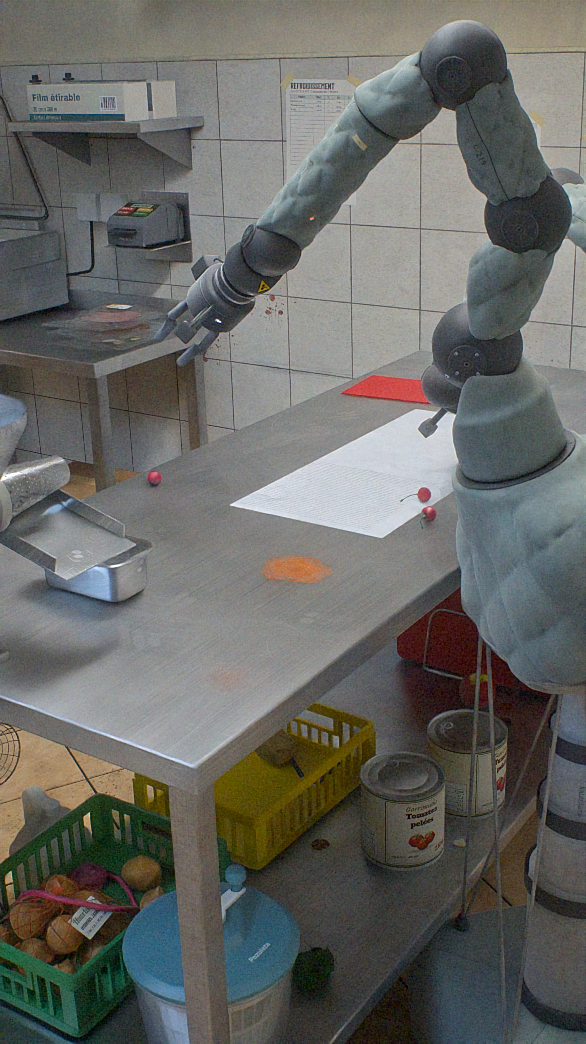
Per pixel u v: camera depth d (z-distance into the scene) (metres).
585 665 1.556
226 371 3.469
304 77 3.032
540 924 1.883
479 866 2.219
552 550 1.512
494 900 2.481
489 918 2.160
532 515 1.533
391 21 2.860
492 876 2.552
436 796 2.179
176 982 1.705
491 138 1.402
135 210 3.307
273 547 1.912
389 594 1.738
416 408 2.603
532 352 2.925
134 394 3.697
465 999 1.978
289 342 3.315
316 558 1.866
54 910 2.072
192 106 3.247
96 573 1.726
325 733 2.656
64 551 1.571
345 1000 1.912
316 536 1.949
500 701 2.760
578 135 2.697
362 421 2.526
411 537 1.933
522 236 1.441
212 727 1.414
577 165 2.720
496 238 1.463
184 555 1.893
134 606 1.726
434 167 2.915
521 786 2.445
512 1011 1.950
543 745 2.584
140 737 1.398
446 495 2.103
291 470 2.252
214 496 2.135
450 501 2.077
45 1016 1.871
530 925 1.730
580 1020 1.896
